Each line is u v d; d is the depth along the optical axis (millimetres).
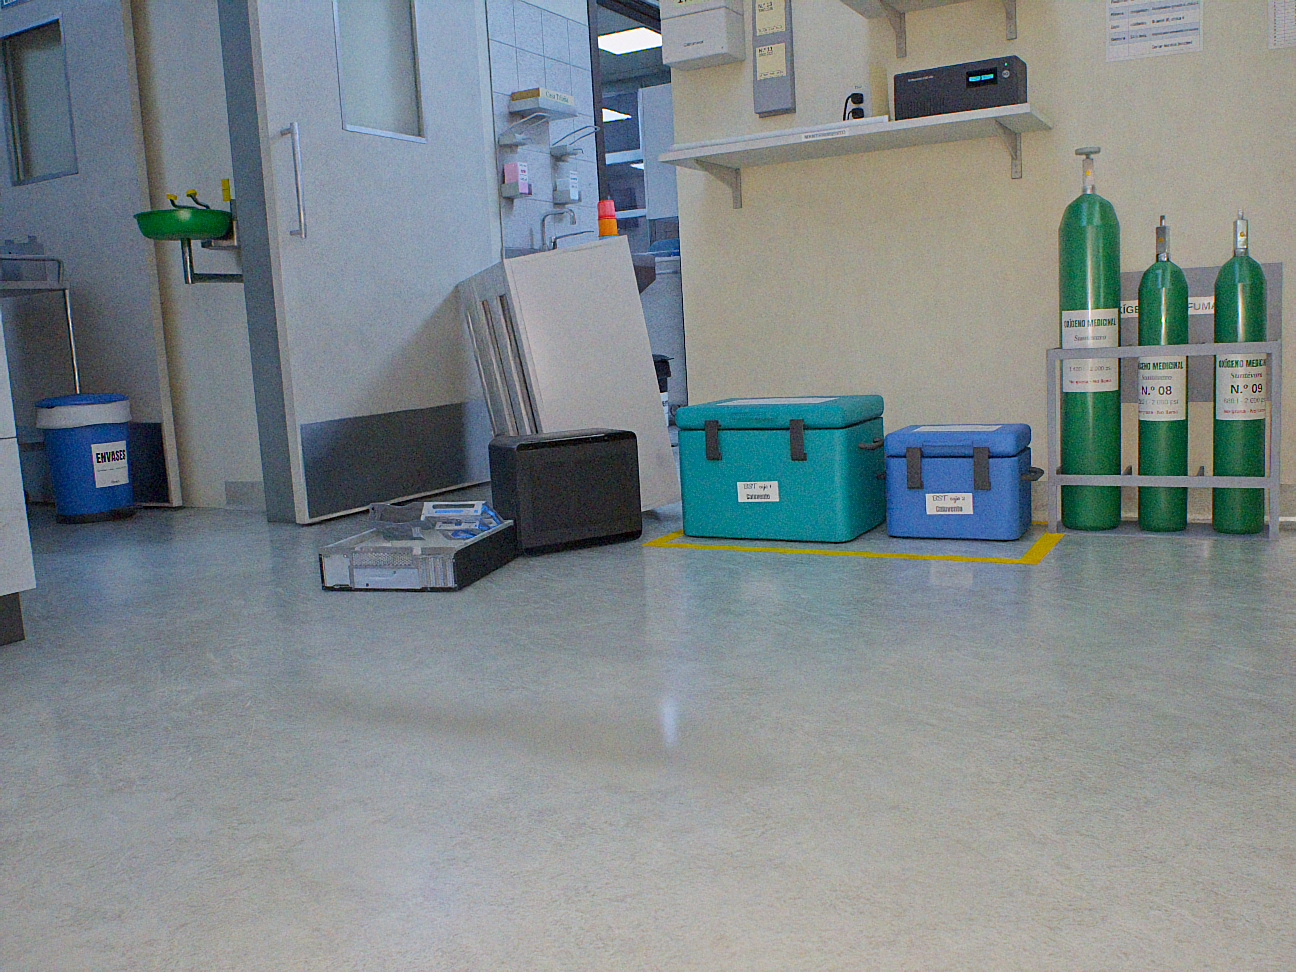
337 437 3599
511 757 1468
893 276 3011
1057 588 2188
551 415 3106
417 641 2071
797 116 3073
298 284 3444
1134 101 2666
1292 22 2483
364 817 1303
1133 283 2721
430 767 1448
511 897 1096
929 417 3021
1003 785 1290
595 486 2872
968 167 2875
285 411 3460
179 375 4064
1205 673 1633
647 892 1092
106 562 3072
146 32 3896
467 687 1778
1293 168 2527
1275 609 1945
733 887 1092
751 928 1014
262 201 3461
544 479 2800
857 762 1385
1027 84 2777
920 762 1373
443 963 984
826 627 2008
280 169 3370
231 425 3969
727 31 3009
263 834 1270
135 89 3894
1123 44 2657
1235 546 2464
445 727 1597
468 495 4010
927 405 3018
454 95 4077
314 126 3486
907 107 2740
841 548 2699
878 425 2940
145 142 3977
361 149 3668
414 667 1904
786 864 1132
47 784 1454
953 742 1430
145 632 2251
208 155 3833
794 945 982
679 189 3275
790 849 1164
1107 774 1301
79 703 1799
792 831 1206
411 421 3907
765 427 2806
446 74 4035
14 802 1397
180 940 1044
